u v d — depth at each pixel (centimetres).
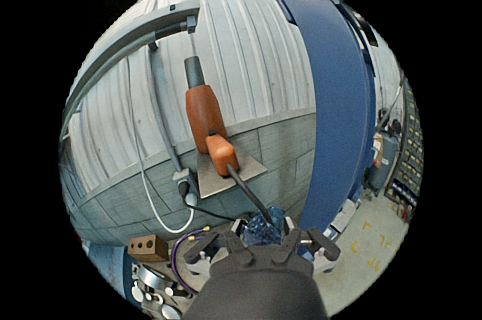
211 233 11.0
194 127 22.7
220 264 6.1
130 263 18.0
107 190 20.7
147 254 22.4
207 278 23.2
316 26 5.1
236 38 23.7
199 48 21.8
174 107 26.0
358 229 61.1
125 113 19.2
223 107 31.9
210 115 22.0
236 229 12.4
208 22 17.7
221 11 16.3
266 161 44.8
